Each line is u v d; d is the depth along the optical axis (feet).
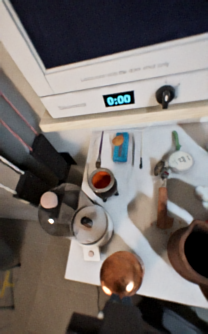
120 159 2.117
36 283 4.503
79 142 2.961
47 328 3.948
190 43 0.662
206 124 2.110
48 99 1.010
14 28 0.693
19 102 2.286
